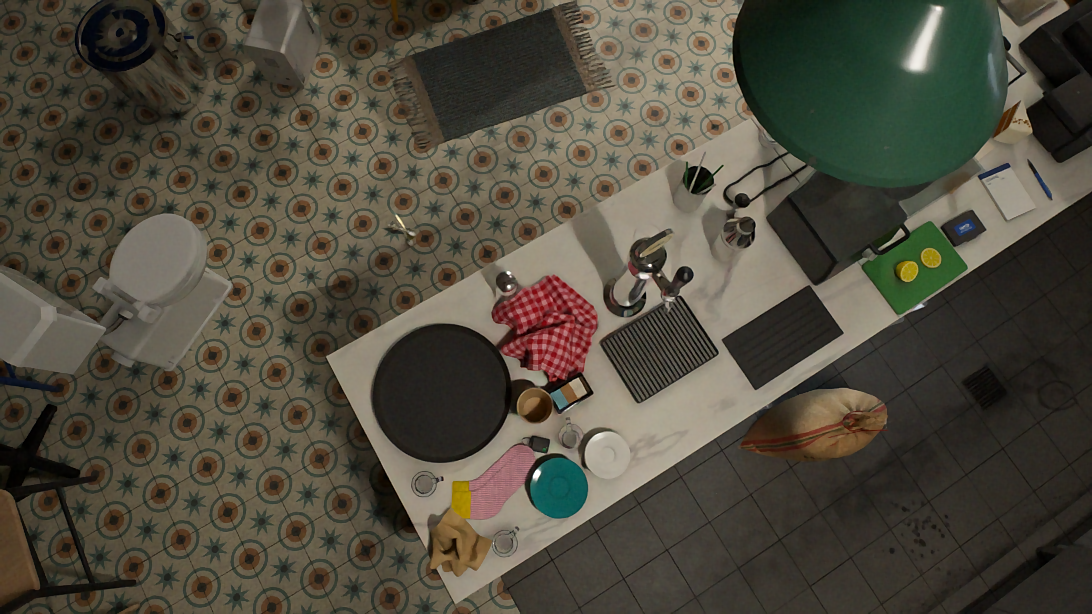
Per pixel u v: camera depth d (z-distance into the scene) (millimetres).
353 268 2686
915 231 1771
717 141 1844
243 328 2615
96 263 2675
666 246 1760
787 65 601
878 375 2606
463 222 2745
